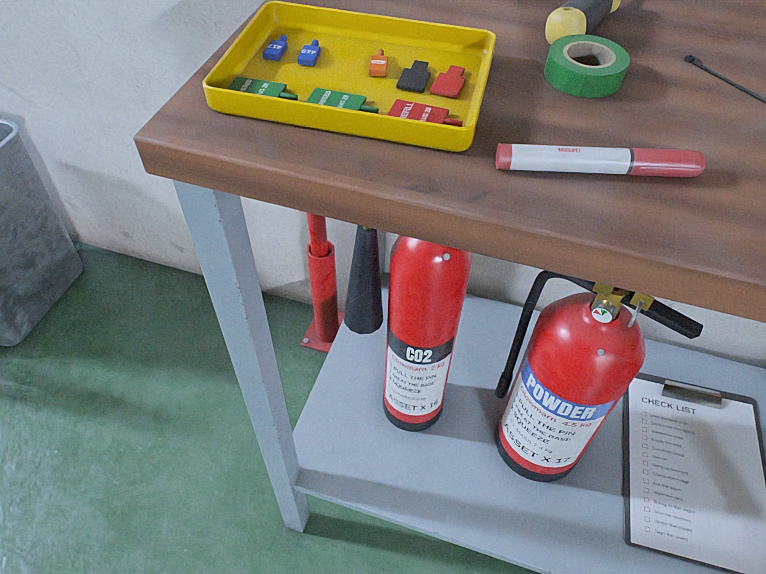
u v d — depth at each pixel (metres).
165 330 1.402
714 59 0.503
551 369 0.747
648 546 0.897
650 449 0.996
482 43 0.493
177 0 0.936
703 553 0.893
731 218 0.379
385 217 0.402
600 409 0.774
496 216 0.377
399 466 0.973
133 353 1.360
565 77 0.460
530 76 0.482
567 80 0.460
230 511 1.137
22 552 1.086
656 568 0.882
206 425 1.249
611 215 0.379
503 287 1.195
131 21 0.994
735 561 0.887
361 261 0.747
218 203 0.471
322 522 1.127
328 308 1.281
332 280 1.221
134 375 1.323
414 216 0.393
